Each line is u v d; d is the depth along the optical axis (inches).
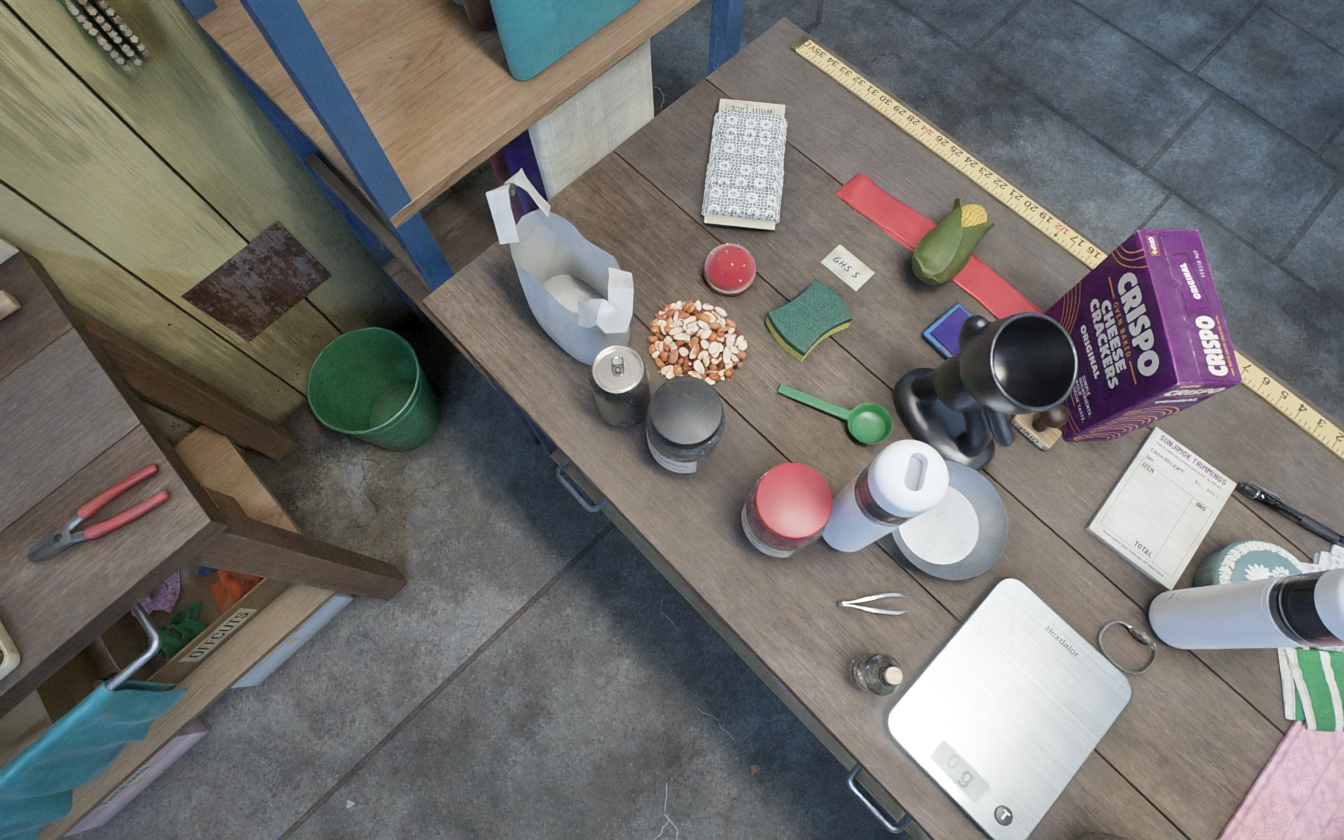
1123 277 27.22
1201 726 28.12
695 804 56.60
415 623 61.90
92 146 38.64
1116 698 27.92
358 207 46.05
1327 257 72.85
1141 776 27.56
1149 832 26.88
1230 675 28.76
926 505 21.56
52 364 36.49
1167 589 29.76
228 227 48.68
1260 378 33.06
